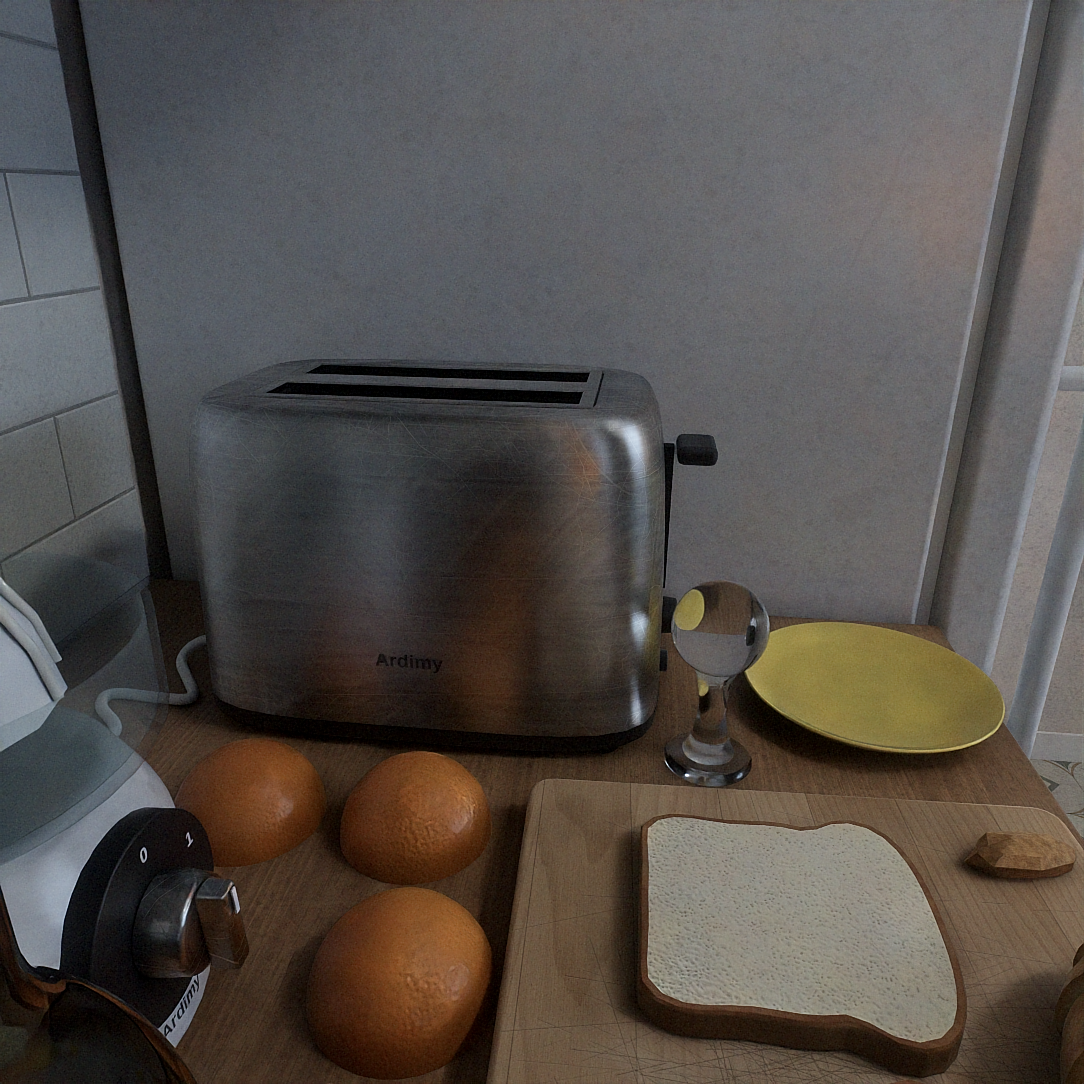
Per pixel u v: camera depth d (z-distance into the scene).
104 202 0.618
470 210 0.563
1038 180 0.519
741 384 0.584
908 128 0.517
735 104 0.523
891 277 0.548
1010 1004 0.304
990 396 0.569
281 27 0.537
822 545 0.619
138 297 0.612
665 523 0.495
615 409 0.427
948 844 0.380
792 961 0.304
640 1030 0.293
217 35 0.543
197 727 0.496
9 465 0.530
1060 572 0.642
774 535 0.621
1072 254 0.531
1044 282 0.539
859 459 0.593
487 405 0.432
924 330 0.557
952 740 0.471
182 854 0.299
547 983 0.310
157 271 0.603
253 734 0.490
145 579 0.695
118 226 0.595
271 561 0.445
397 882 0.384
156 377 0.632
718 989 0.293
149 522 0.697
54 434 0.569
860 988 0.294
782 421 0.590
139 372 0.634
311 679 0.466
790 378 0.579
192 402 0.636
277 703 0.476
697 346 0.578
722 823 0.372
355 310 0.597
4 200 0.514
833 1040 0.284
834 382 0.576
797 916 0.324
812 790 0.448
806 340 0.568
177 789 0.444
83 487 0.602
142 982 0.275
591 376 0.502
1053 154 0.513
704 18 0.508
